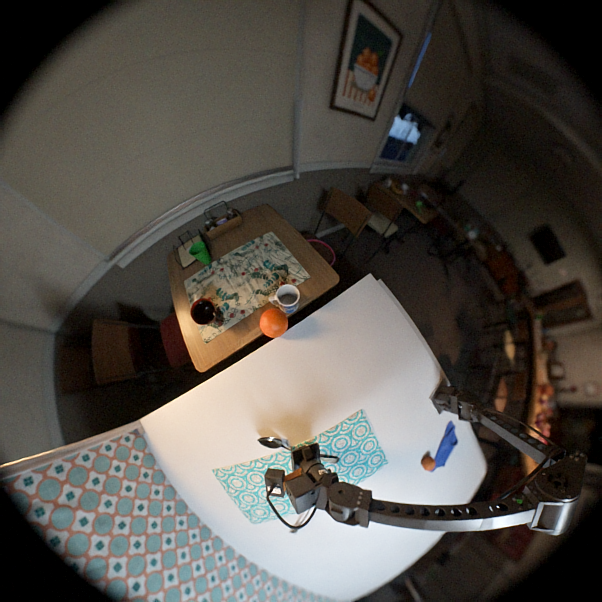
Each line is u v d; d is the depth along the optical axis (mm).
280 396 380
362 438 333
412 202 1095
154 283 677
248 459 279
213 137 313
